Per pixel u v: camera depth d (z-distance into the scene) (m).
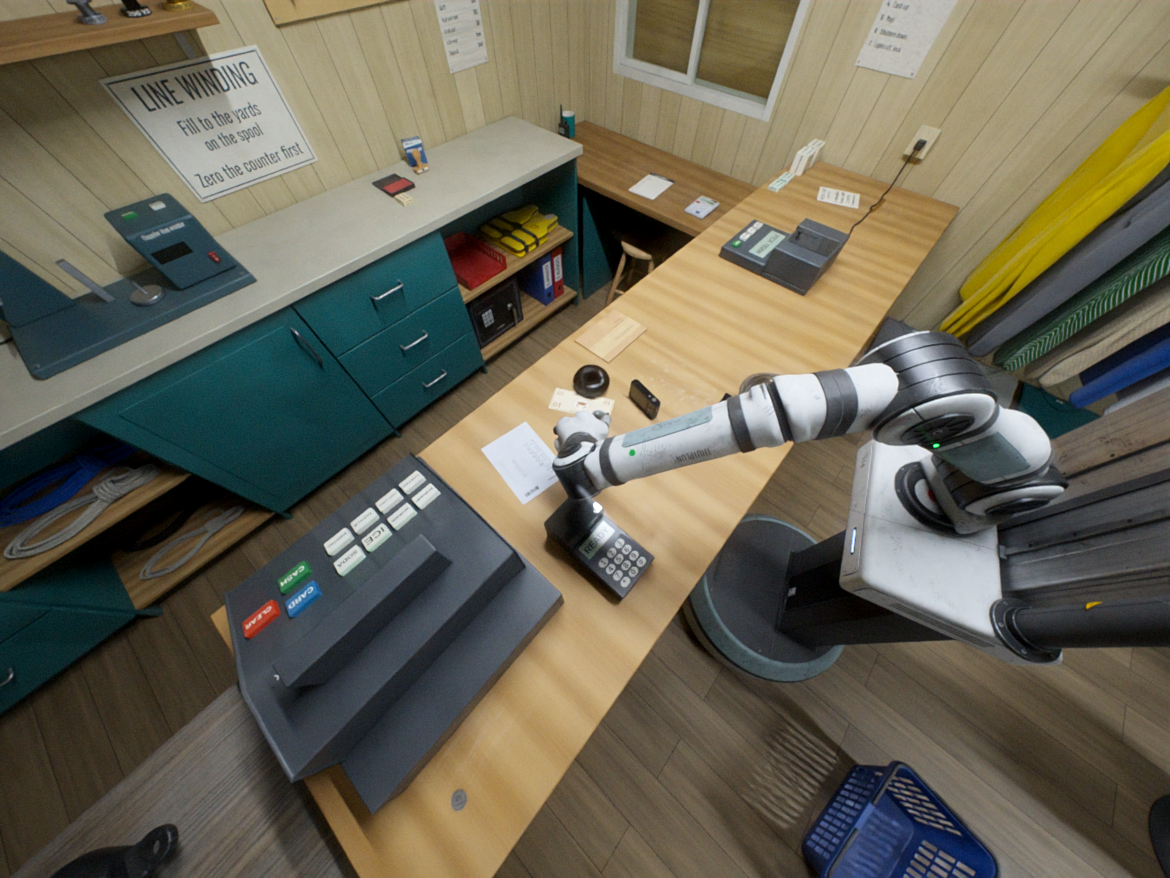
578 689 0.627
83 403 0.966
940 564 0.612
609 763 1.291
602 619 0.682
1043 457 0.463
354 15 1.261
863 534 0.653
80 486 1.260
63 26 0.849
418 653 0.484
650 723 1.348
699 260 1.229
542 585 0.616
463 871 0.520
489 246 1.877
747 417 0.408
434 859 0.526
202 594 1.555
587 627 0.675
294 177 1.381
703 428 0.432
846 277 1.191
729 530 0.768
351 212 1.389
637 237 2.109
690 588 0.710
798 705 1.380
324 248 1.276
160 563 1.512
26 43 0.790
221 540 1.561
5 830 1.201
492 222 2.000
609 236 2.303
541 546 0.748
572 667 0.643
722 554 1.396
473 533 0.552
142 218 1.018
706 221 1.652
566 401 0.931
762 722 1.353
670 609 0.691
